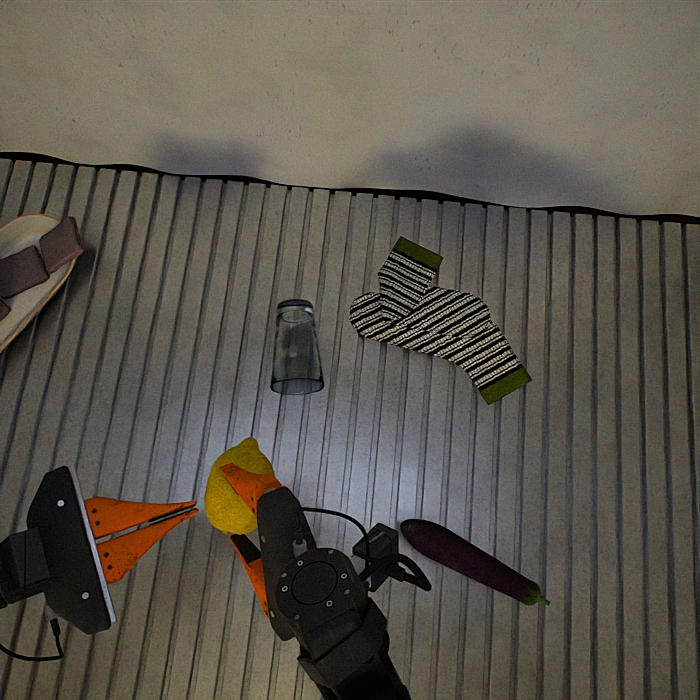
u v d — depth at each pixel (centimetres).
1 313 93.2
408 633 86.4
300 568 43.4
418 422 92.9
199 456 91.5
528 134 83.9
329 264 99.3
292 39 71.2
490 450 91.8
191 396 93.7
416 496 90.1
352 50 72.3
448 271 99.1
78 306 97.3
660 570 87.6
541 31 67.0
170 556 87.8
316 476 90.7
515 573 84.1
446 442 93.3
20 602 86.3
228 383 94.3
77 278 98.5
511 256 99.8
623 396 94.0
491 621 86.2
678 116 78.1
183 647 84.7
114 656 84.6
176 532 88.6
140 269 99.6
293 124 86.7
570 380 95.8
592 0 62.2
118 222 101.0
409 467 91.1
